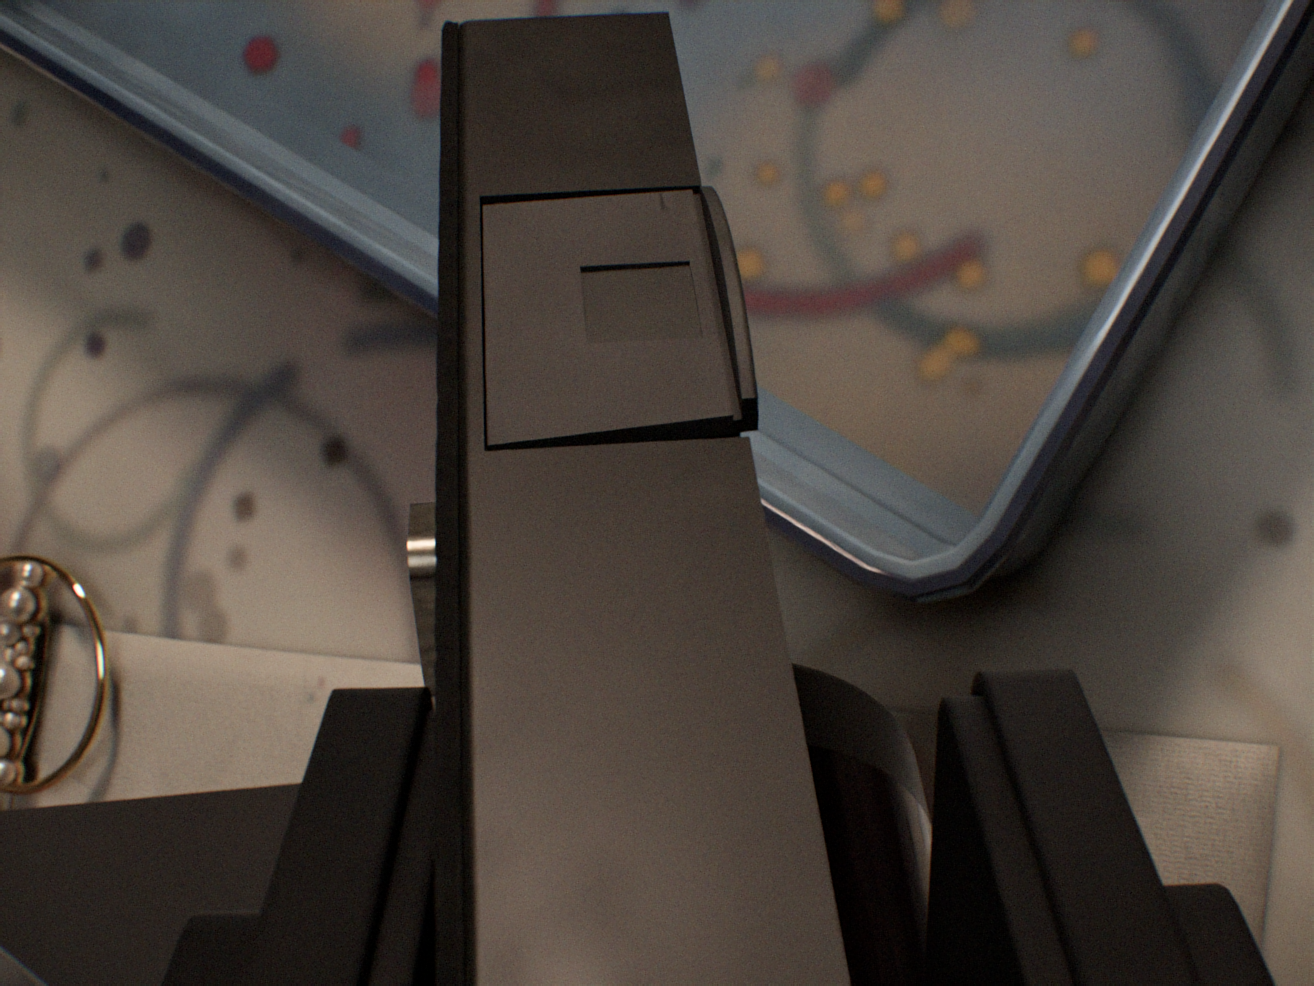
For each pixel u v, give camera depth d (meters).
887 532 0.318
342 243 0.333
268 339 0.390
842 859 0.111
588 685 0.089
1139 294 0.269
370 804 0.086
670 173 0.122
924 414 0.320
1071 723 0.091
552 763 0.085
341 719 0.093
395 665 0.367
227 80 0.396
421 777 0.090
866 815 0.115
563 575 0.094
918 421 0.321
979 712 0.094
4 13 0.387
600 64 0.133
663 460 0.101
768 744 0.086
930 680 0.320
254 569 0.387
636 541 0.096
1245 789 0.294
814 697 0.121
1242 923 0.088
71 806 0.222
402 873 0.083
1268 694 0.295
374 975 0.076
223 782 0.384
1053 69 0.315
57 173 0.422
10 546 0.419
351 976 0.074
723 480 0.099
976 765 0.090
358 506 0.376
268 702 0.380
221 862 0.226
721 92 0.343
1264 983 0.083
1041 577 0.313
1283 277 0.299
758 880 0.080
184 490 0.396
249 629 0.386
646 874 0.080
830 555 0.287
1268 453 0.298
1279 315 0.299
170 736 0.391
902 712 0.321
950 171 0.322
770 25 0.339
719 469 0.100
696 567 0.095
